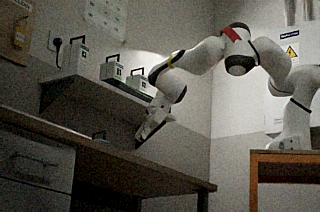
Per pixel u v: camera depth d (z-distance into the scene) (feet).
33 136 6.450
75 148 6.925
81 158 7.486
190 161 11.304
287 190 10.743
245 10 12.600
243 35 7.994
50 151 6.609
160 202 10.352
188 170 11.199
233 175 11.452
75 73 8.194
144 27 10.868
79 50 8.479
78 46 8.501
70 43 8.731
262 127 11.449
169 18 11.577
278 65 8.070
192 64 8.178
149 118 8.718
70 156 6.839
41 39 8.765
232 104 12.000
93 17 9.776
